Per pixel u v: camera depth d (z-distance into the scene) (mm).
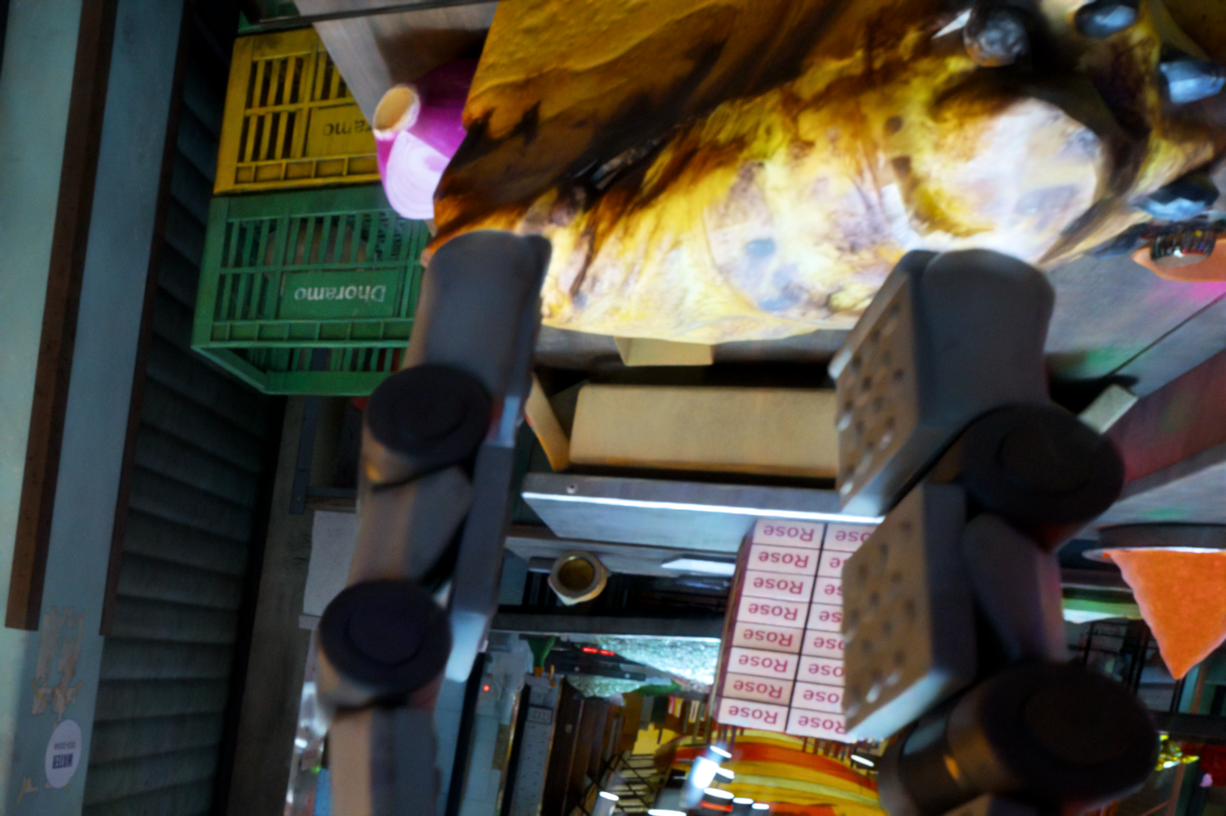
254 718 2475
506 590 5548
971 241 264
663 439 863
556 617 3240
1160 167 254
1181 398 741
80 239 1323
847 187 269
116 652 1949
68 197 1314
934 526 97
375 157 1371
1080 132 235
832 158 268
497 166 367
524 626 3281
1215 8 261
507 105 369
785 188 281
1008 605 93
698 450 851
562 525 1056
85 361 1385
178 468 2051
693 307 329
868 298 305
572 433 900
